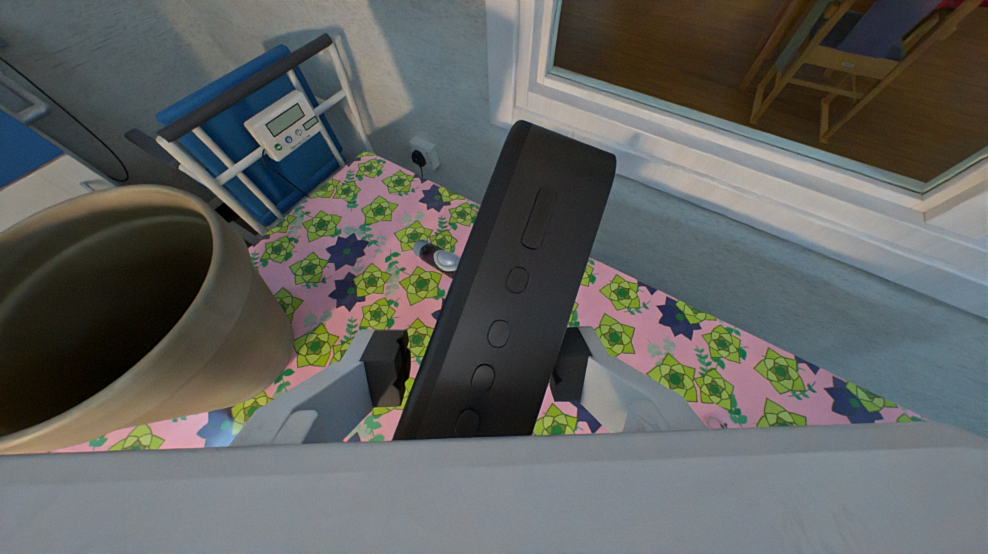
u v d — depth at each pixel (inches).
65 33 40.71
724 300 34.94
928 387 29.37
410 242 21.38
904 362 28.72
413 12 28.45
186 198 12.44
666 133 25.19
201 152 32.74
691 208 28.43
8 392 11.10
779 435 2.22
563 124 28.43
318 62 41.68
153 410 10.87
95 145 47.23
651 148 26.02
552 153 3.65
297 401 2.75
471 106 33.23
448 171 44.75
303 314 18.94
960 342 24.70
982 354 24.49
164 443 15.70
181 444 15.66
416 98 36.83
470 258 3.43
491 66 27.49
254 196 39.37
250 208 44.31
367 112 44.40
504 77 27.62
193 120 26.49
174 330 9.72
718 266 31.79
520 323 3.39
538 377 3.33
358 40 34.75
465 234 21.64
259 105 35.26
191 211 13.40
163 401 10.37
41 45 39.65
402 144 45.81
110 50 44.37
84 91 44.09
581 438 2.17
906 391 31.07
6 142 27.25
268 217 43.90
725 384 16.70
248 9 41.09
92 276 13.84
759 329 35.45
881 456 2.06
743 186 24.38
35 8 38.18
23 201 29.44
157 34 47.38
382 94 39.61
